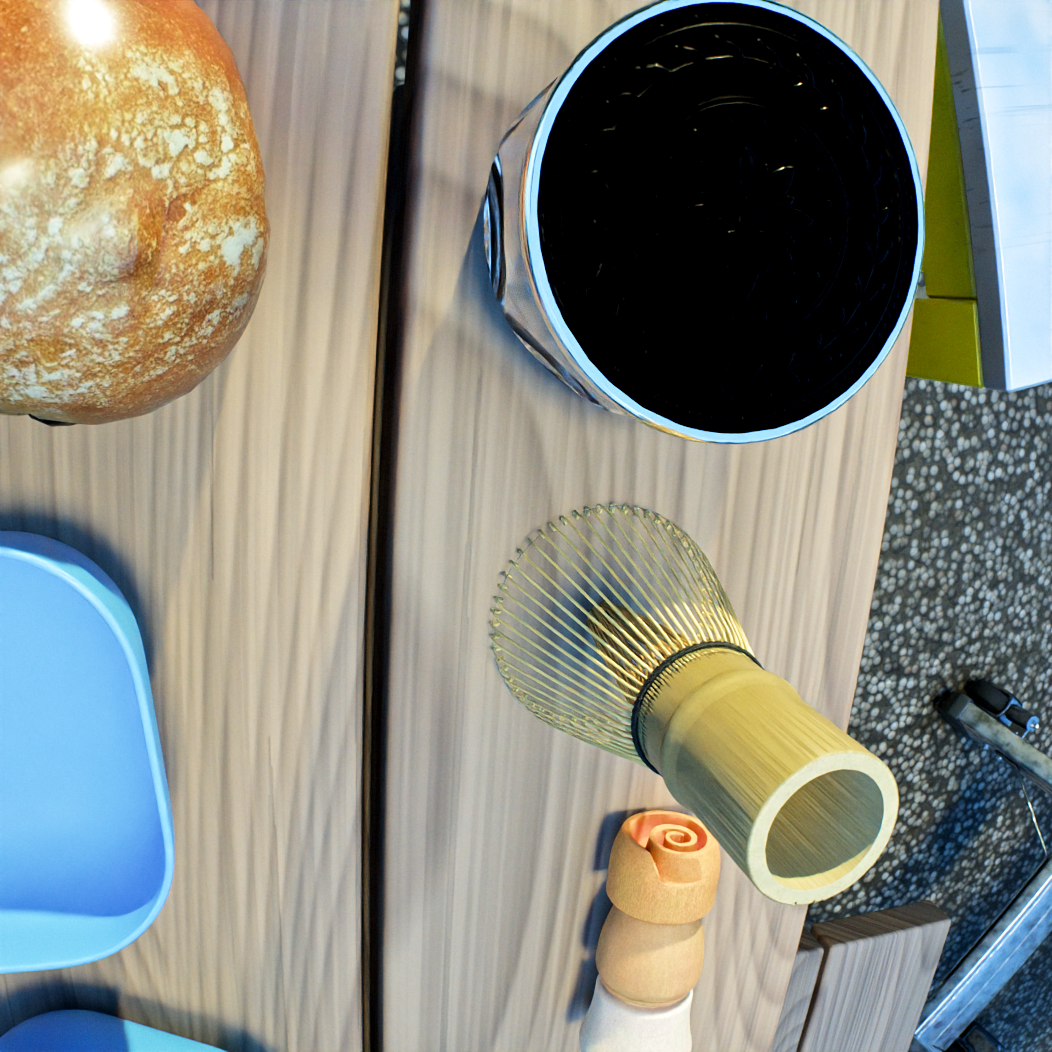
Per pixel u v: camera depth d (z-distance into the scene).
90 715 0.208
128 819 0.212
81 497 0.203
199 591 0.216
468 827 0.251
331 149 0.199
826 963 0.743
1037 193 0.311
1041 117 0.304
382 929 0.257
